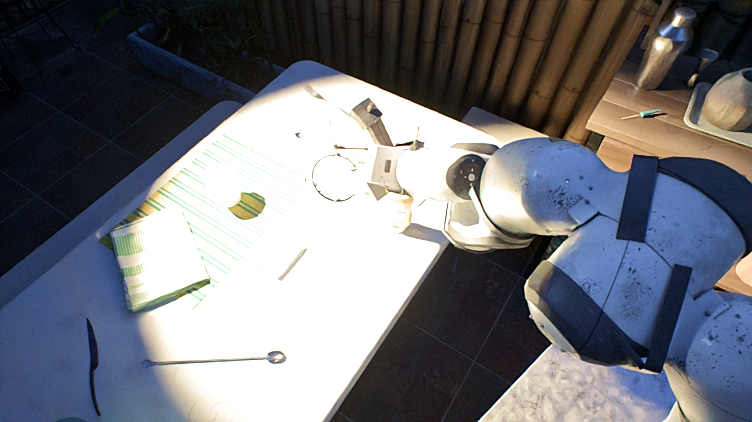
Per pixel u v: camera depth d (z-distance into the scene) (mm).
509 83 1889
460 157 706
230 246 1140
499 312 1814
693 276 396
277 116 1400
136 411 931
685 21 1111
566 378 944
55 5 3106
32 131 2441
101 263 1125
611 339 402
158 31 2492
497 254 1960
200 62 2469
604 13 1494
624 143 1202
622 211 417
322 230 1163
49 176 2263
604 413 905
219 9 2627
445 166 708
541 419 901
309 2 2200
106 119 2481
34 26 2974
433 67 2082
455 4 1773
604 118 1207
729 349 382
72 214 2131
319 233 1159
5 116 2509
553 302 417
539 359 966
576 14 1545
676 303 391
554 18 1621
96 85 2639
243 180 1258
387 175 807
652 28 1309
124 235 1142
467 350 1732
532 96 1865
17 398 951
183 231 1152
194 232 1166
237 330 1020
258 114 1407
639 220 408
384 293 1062
